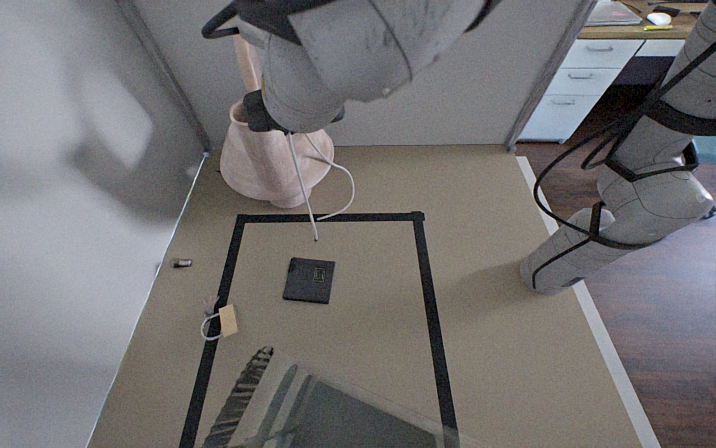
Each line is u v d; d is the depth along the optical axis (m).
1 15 0.371
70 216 0.457
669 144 0.346
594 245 0.443
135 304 0.588
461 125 0.811
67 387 0.450
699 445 1.099
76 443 0.463
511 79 0.698
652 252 1.552
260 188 0.586
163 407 0.508
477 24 0.124
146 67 0.625
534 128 1.891
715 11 0.228
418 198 0.758
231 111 0.459
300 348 0.559
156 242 0.650
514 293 0.613
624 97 2.316
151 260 0.634
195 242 0.694
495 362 0.540
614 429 0.482
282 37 0.153
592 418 0.491
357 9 0.095
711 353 1.275
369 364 0.542
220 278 0.642
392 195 0.765
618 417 0.491
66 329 0.449
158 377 0.535
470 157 0.839
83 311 0.477
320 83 0.180
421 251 0.671
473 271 0.642
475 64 0.667
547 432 0.481
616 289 1.442
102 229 0.514
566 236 0.494
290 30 0.147
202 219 0.731
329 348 0.558
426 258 0.661
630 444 0.471
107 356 0.521
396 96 0.735
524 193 0.762
